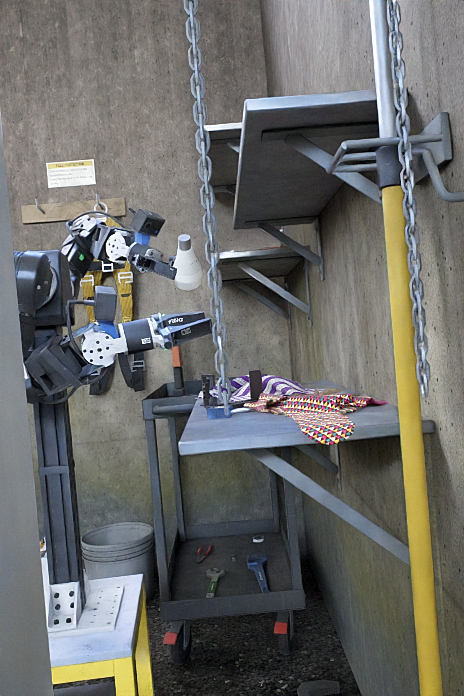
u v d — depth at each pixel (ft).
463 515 2.646
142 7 8.827
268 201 4.773
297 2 5.691
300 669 6.034
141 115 8.844
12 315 0.539
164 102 8.849
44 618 0.554
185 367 8.901
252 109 2.863
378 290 3.718
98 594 4.400
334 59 4.365
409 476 2.522
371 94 2.875
